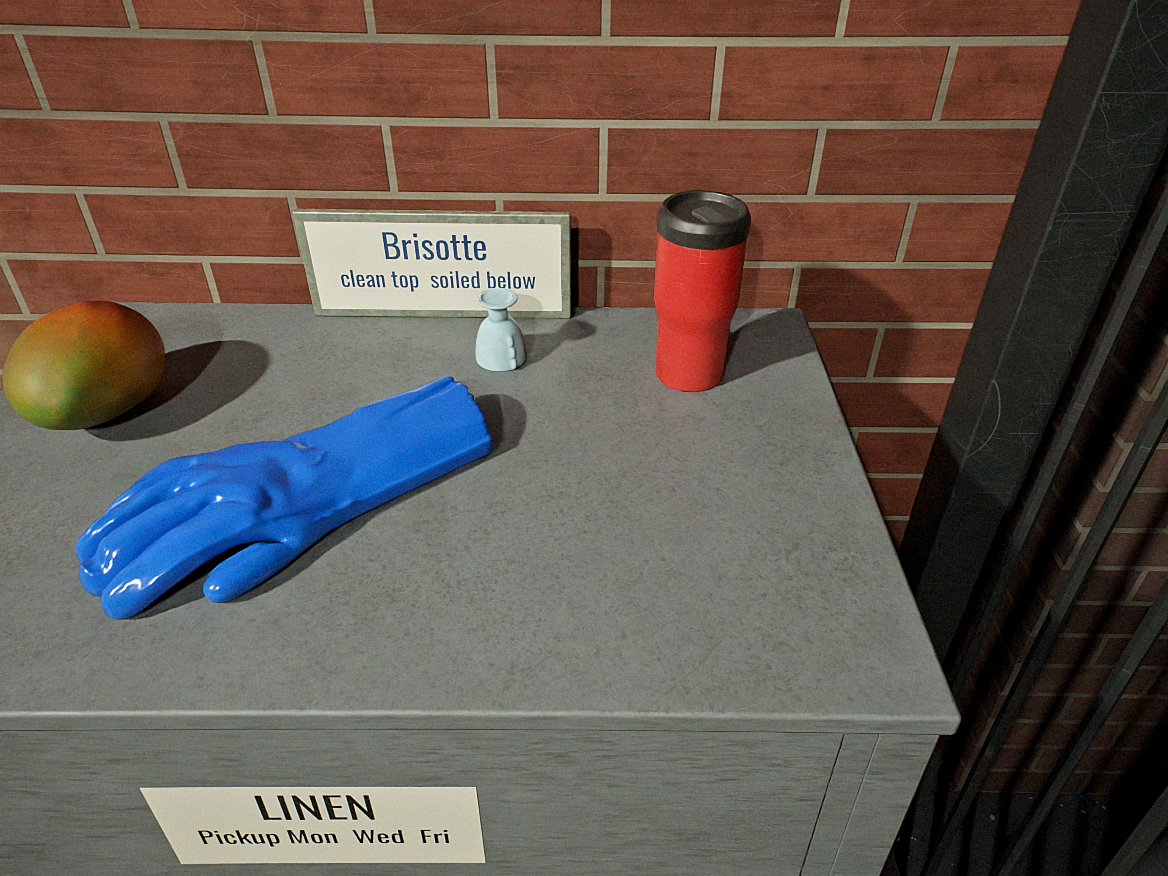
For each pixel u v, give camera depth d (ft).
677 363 2.704
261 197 2.963
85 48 2.680
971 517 3.457
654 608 2.054
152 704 1.842
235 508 2.083
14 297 3.205
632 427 2.612
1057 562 4.090
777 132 2.820
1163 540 3.939
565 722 1.842
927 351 3.330
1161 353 3.379
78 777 2.039
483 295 2.784
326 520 2.190
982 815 5.110
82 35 2.658
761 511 2.323
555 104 2.768
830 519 2.301
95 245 3.076
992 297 3.058
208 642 1.969
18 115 2.805
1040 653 2.962
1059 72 2.656
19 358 2.379
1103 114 2.498
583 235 3.041
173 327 3.048
